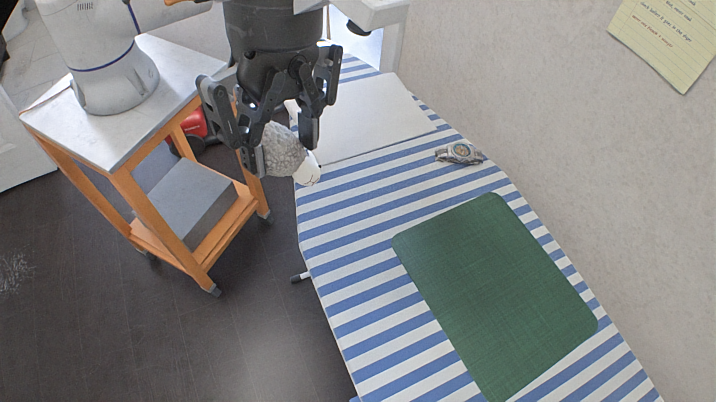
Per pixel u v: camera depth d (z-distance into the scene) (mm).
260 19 234
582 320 505
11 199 1457
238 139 291
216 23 1627
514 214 588
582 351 483
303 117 358
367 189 585
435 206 581
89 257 1374
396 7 203
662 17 354
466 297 506
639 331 522
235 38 250
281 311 1358
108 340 1225
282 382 1232
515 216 586
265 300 1373
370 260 521
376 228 549
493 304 504
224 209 1283
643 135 428
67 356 1173
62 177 1548
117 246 1413
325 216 551
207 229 1233
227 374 1224
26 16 2224
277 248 1488
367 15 194
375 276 509
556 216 618
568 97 515
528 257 549
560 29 485
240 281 1400
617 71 431
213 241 1238
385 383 439
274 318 1342
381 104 686
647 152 430
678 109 377
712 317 405
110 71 697
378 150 630
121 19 638
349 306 484
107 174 703
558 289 526
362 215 559
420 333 475
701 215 389
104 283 1329
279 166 349
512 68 597
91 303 1283
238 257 1450
